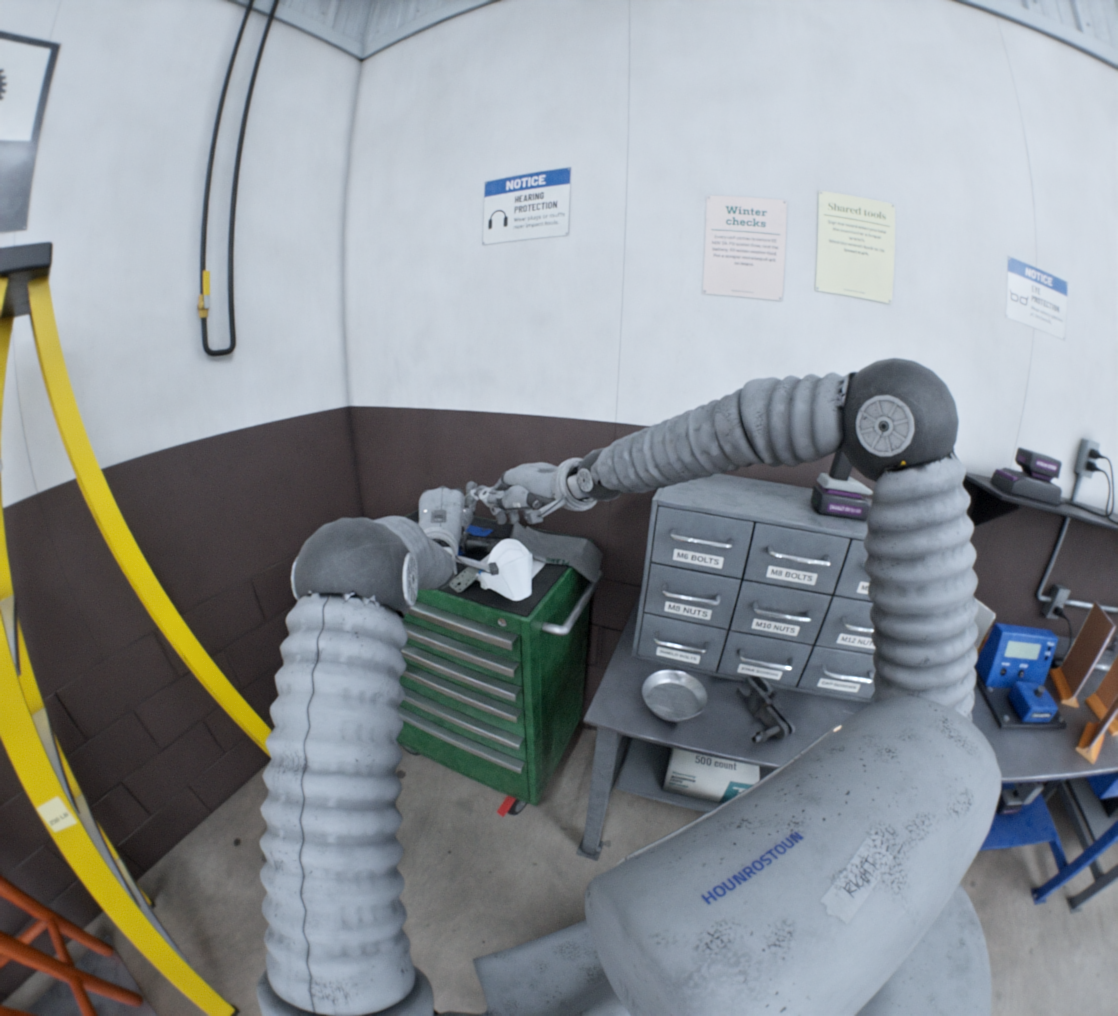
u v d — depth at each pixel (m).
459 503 0.888
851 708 0.798
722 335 0.984
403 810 1.219
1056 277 0.522
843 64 0.558
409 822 1.177
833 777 0.130
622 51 0.751
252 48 0.564
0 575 0.318
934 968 0.096
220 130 0.658
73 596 0.597
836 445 0.301
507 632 0.900
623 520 1.272
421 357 1.341
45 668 0.481
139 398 0.749
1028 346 0.640
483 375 1.278
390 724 0.247
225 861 0.818
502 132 0.963
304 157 0.986
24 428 0.424
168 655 0.899
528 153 0.968
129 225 0.548
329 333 1.365
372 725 0.233
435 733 1.155
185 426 0.911
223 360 0.987
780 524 0.765
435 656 1.040
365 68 0.980
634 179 0.908
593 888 0.121
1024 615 0.835
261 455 1.199
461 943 0.797
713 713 0.828
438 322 1.270
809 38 0.554
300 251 1.133
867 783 0.119
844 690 0.821
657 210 0.922
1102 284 0.432
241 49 0.534
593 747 1.574
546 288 1.107
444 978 0.680
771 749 0.720
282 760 0.197
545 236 1.048
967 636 0.234
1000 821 0.738
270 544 1.283
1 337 0.252
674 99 0.777
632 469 0.515
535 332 1.167
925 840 0.089
